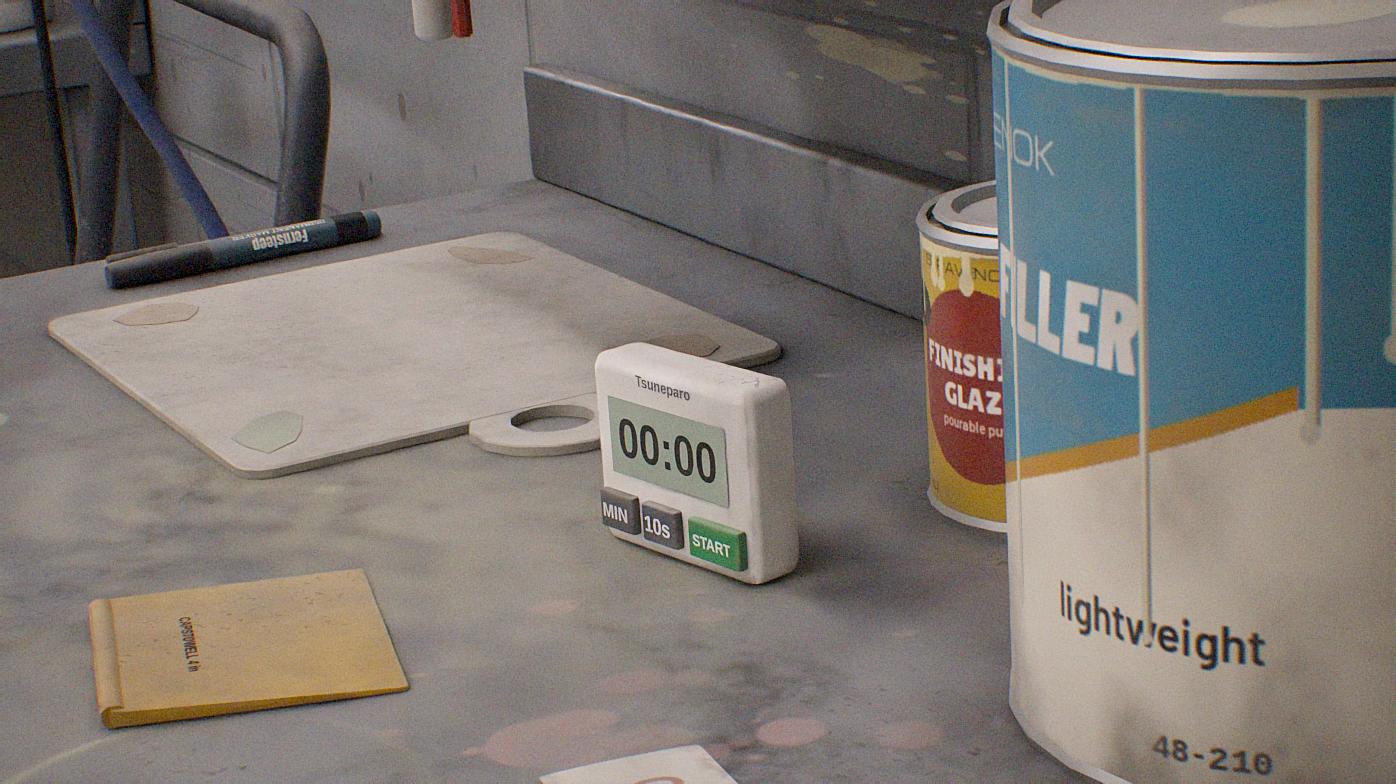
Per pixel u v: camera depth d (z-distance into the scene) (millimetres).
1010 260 673
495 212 1325
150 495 947
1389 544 622
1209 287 615
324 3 1660
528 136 1434
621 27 1312
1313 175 598
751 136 1180
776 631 791
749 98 1214
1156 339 627
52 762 736
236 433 993
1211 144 604
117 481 965
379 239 1288
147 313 1165
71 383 1088
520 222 1302
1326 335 609
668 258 1217
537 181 1385
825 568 837
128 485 960
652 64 1291
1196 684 648
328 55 1673
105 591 860
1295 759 643
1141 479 641
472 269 1202
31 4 1982
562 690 761
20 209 2447
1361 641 631
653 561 853
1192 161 608
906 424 967
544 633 802
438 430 984
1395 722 636
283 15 1466
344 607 827
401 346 1090
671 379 828
